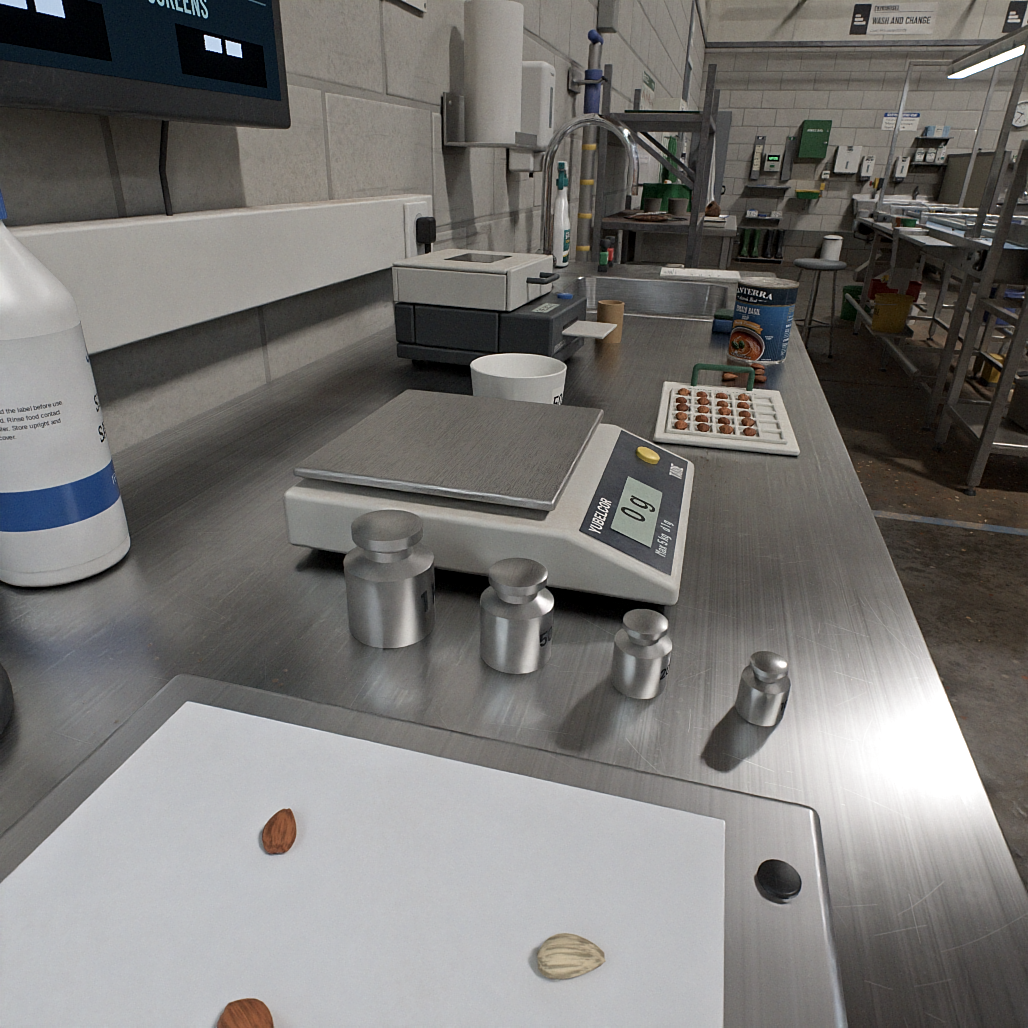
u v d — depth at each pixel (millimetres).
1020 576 2380
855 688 415
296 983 238
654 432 790
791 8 9127
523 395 722
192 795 307
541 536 473
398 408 639
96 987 235
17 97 482
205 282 732
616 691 408
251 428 785
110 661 421
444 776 320
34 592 484
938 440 3414
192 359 808
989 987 264
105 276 611
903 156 9459
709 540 576
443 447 555
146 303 660
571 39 2319
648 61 4195
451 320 993
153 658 424
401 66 1199
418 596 431
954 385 3300
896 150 9452
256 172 872
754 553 558
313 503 509
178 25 607
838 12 9023
